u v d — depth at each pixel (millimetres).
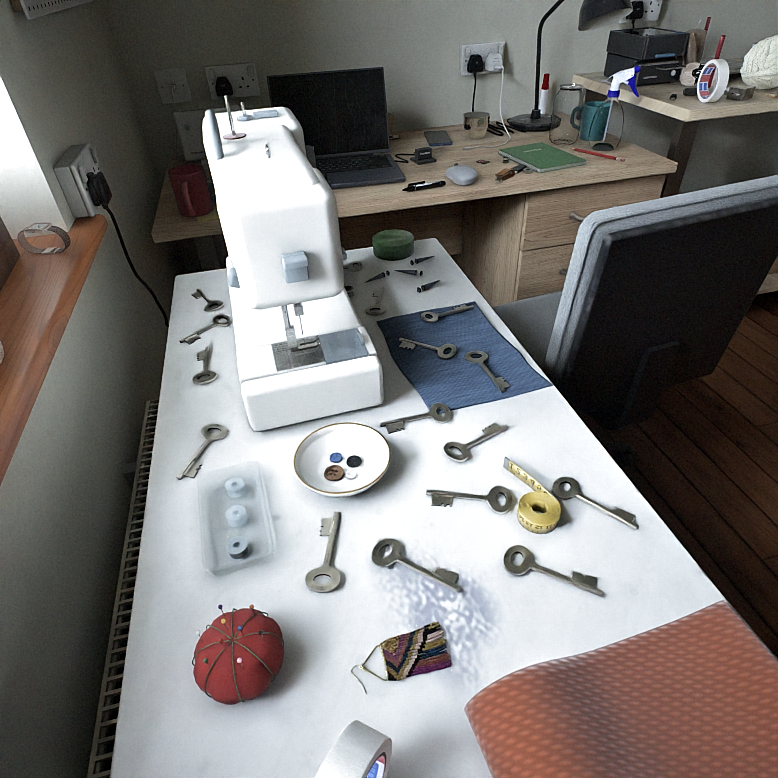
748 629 403
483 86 1811
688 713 369
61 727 575
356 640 456
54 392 711
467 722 404
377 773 355
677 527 1407
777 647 1160
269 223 506
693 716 367
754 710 367
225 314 889
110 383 931
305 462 602
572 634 452
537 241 1490
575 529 533
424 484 587
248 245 513
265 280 539
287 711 415
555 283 1595
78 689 626
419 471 602
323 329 707
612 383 1022
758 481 1514
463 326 828
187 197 1193
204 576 510
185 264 1929
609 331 911
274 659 418
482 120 1641
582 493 568
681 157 1504
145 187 1529
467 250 1912
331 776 298
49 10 921
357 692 423
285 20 1565
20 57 813
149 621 477
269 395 621
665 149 2125
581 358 934
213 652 410
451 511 557
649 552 510
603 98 1852
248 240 510
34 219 849
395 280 957
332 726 405
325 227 524
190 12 1500
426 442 637
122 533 854
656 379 1036
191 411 699
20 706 512
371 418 674
